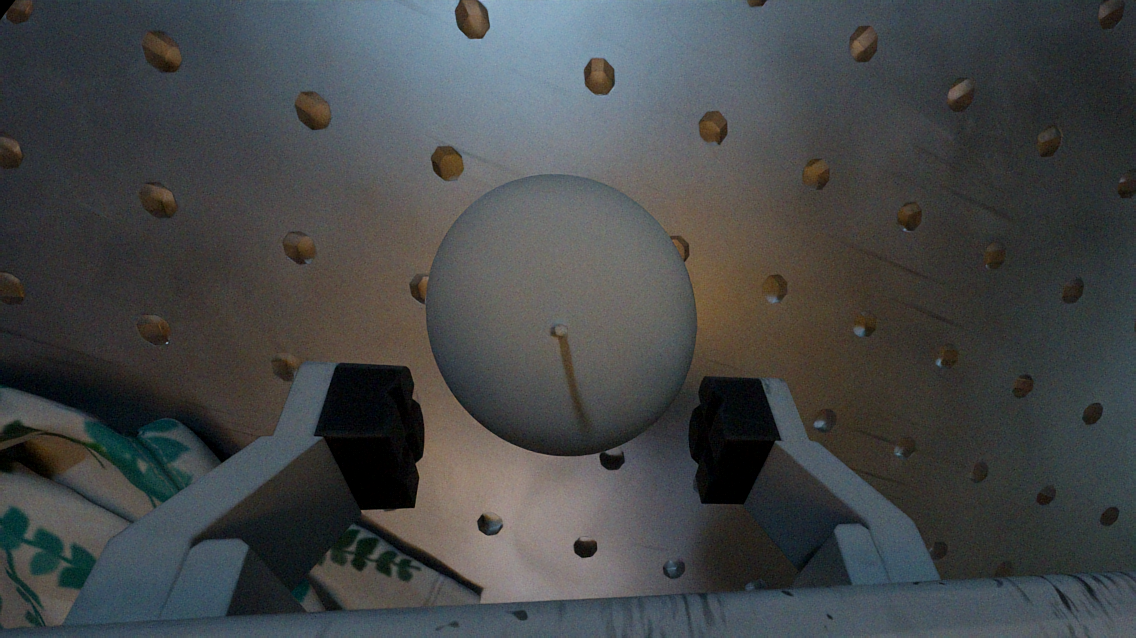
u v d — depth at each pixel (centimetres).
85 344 21.9
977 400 28.2
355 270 22.3
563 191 11.9
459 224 12.1
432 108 20.8
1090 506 31.6
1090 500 31.4
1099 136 24.5
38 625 23.5
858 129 23.0
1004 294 26.4
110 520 22.0
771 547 29.6
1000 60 22.9
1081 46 23.1
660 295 12.6
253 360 22.9
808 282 25.0
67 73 19.0
